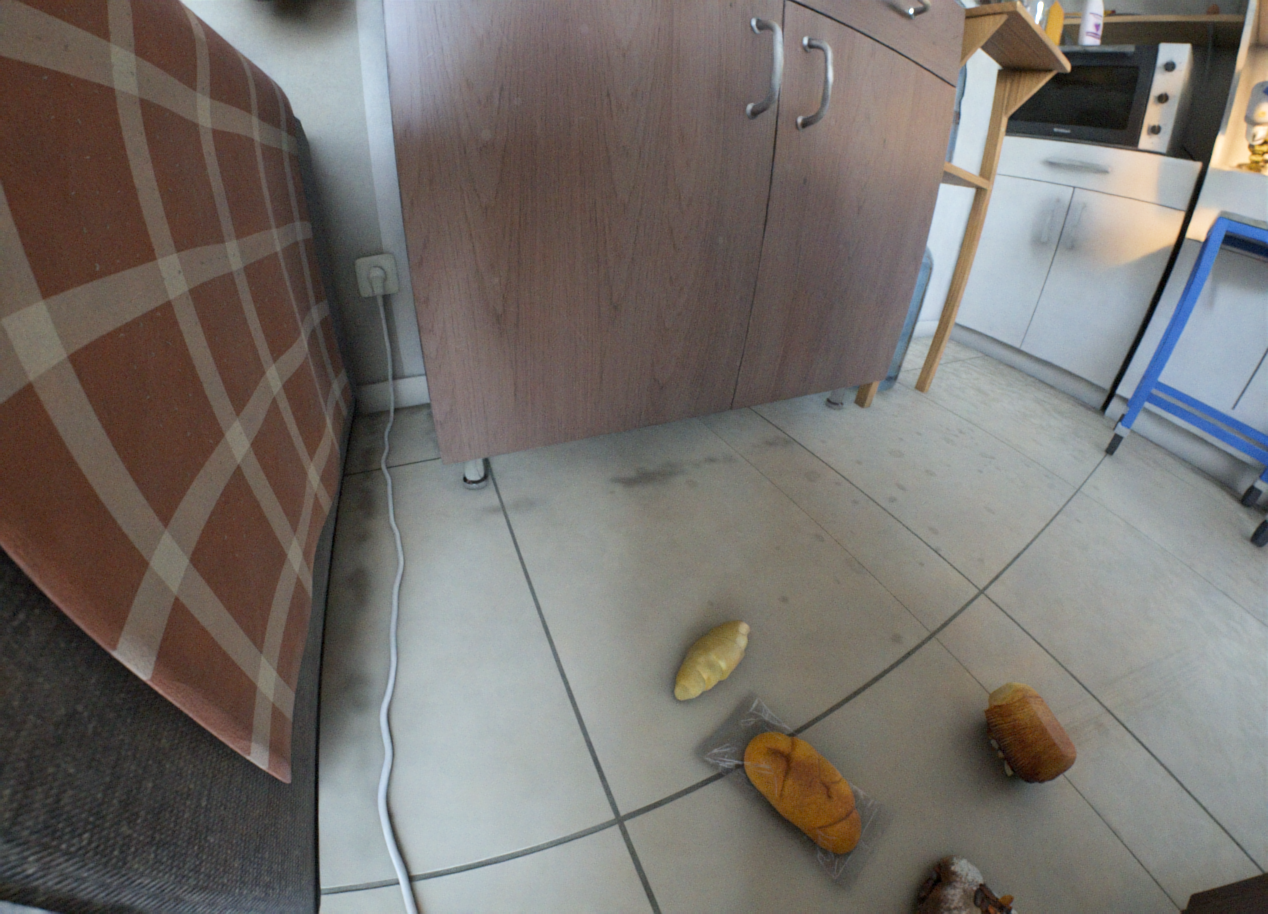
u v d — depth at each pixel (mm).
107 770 88
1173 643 250
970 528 517
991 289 1131
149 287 158
